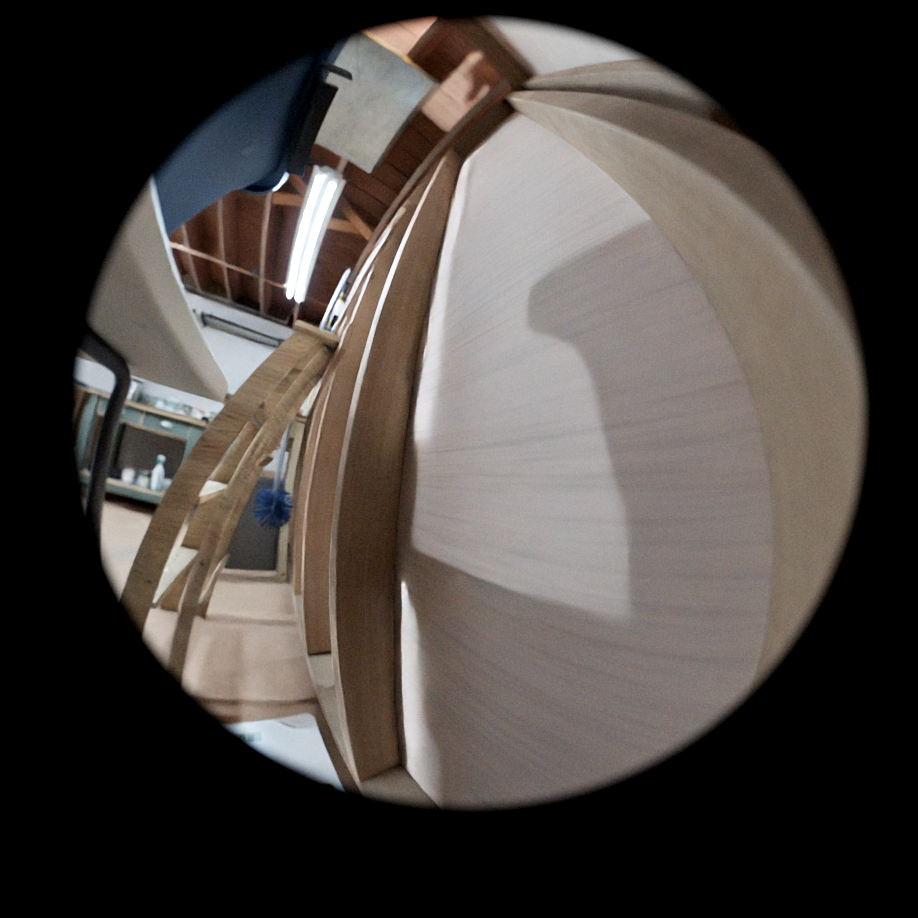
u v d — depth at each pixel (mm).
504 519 173
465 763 92
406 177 1040
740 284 54
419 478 279
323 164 851
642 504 106
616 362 138
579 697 81
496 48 275
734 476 73
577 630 105
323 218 951
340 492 250
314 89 66
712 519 76
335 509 255
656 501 101
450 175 642
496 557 167
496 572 163
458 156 768
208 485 403
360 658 193
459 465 230
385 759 127
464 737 111
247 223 1070
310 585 443
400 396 339
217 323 1469
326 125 467
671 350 111
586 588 112
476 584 173
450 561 202
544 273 207
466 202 466
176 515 227
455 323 313
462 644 160
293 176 839
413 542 255
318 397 882
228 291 1467
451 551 205
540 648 115
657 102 71
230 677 189
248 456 390
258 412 469
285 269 1619
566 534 134
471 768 86
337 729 174
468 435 231
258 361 1838
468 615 167
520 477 173
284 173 166
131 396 768
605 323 149
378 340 328
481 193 413
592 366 151
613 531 113
